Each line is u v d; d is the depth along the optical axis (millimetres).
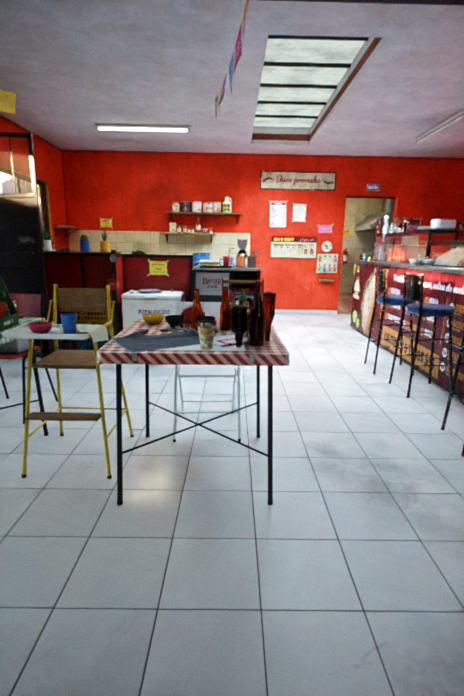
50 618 1311
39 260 4069
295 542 1672
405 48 3218
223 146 6430
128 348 1731
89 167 6916
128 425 2533
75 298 2275
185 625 1296
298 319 6999
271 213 7116
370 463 2304
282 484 2082
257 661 1187
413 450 2465
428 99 4286
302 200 7067
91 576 1481
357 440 2580
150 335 1973
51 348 4294
